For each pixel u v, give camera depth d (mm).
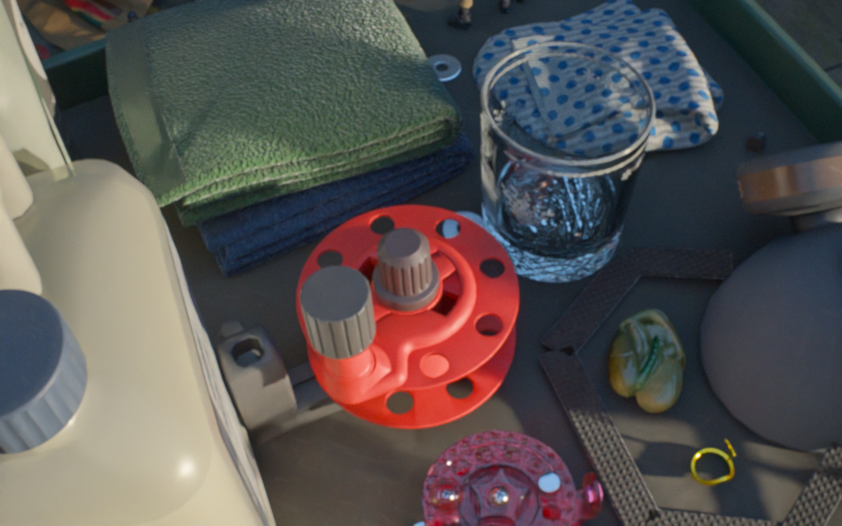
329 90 521
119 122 516
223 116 513
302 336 503
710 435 462
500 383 463
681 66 569
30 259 308
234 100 520
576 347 487
